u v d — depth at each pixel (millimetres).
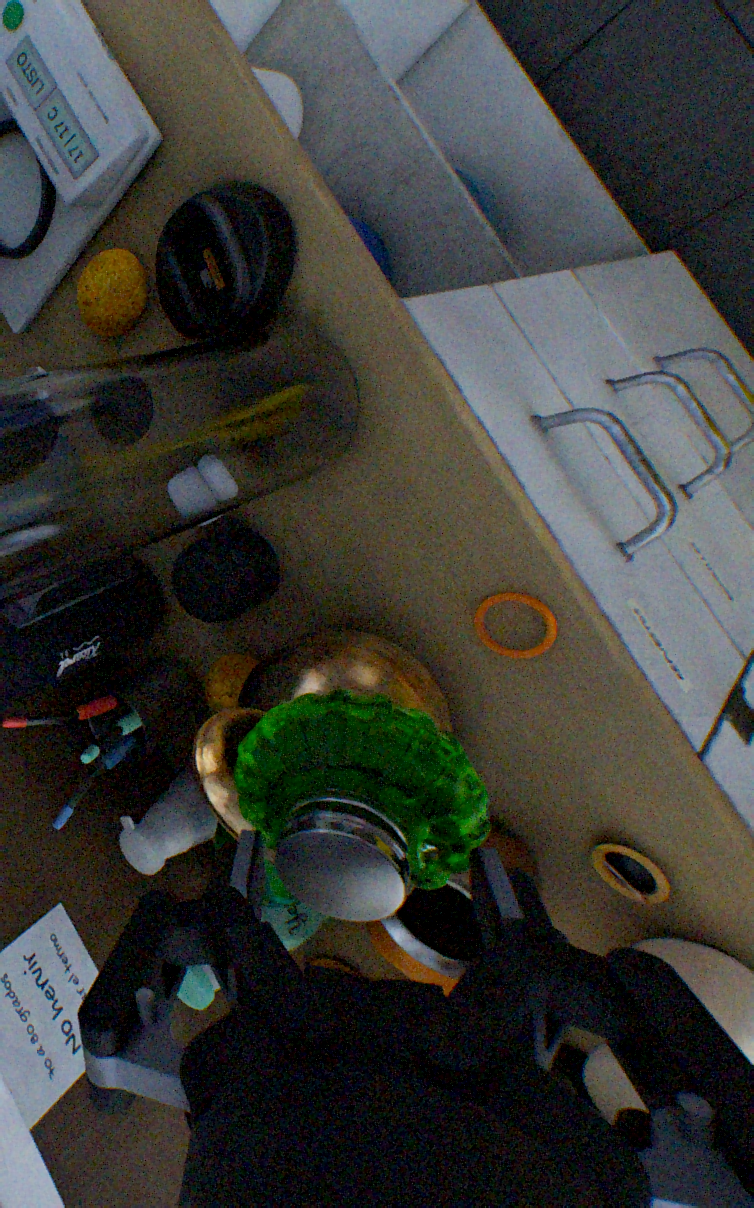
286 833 224
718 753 468
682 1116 138
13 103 602
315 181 503
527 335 587
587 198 970
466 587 507
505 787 532
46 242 678
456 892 566
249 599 598
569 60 1022
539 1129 138
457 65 1030
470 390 497
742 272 961
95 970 681
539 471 502
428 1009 167
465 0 986
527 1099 143
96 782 757
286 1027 158
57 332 732
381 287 491
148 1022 182
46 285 697
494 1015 156
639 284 802
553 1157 116
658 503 490
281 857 224
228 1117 131
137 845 663
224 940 199
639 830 474
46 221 663
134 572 716
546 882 531
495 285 595
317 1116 120
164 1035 179
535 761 509
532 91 979
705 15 920
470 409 491
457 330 525
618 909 500
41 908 679
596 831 494
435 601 527
